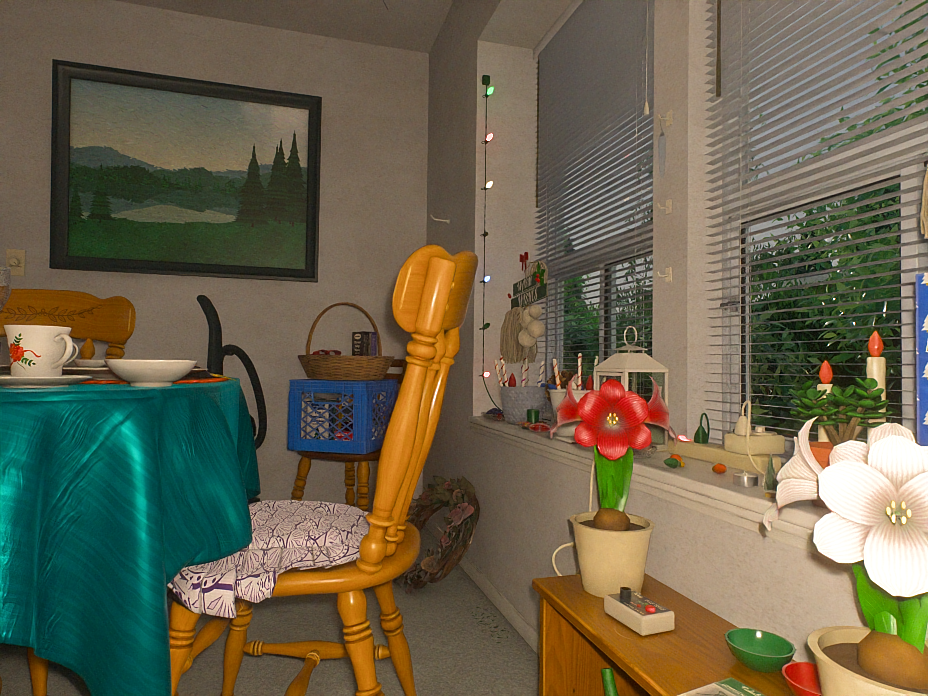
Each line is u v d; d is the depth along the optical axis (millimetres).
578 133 2103
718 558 1017
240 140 2890
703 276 1445
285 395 2955
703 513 1042
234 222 2886
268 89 2893
